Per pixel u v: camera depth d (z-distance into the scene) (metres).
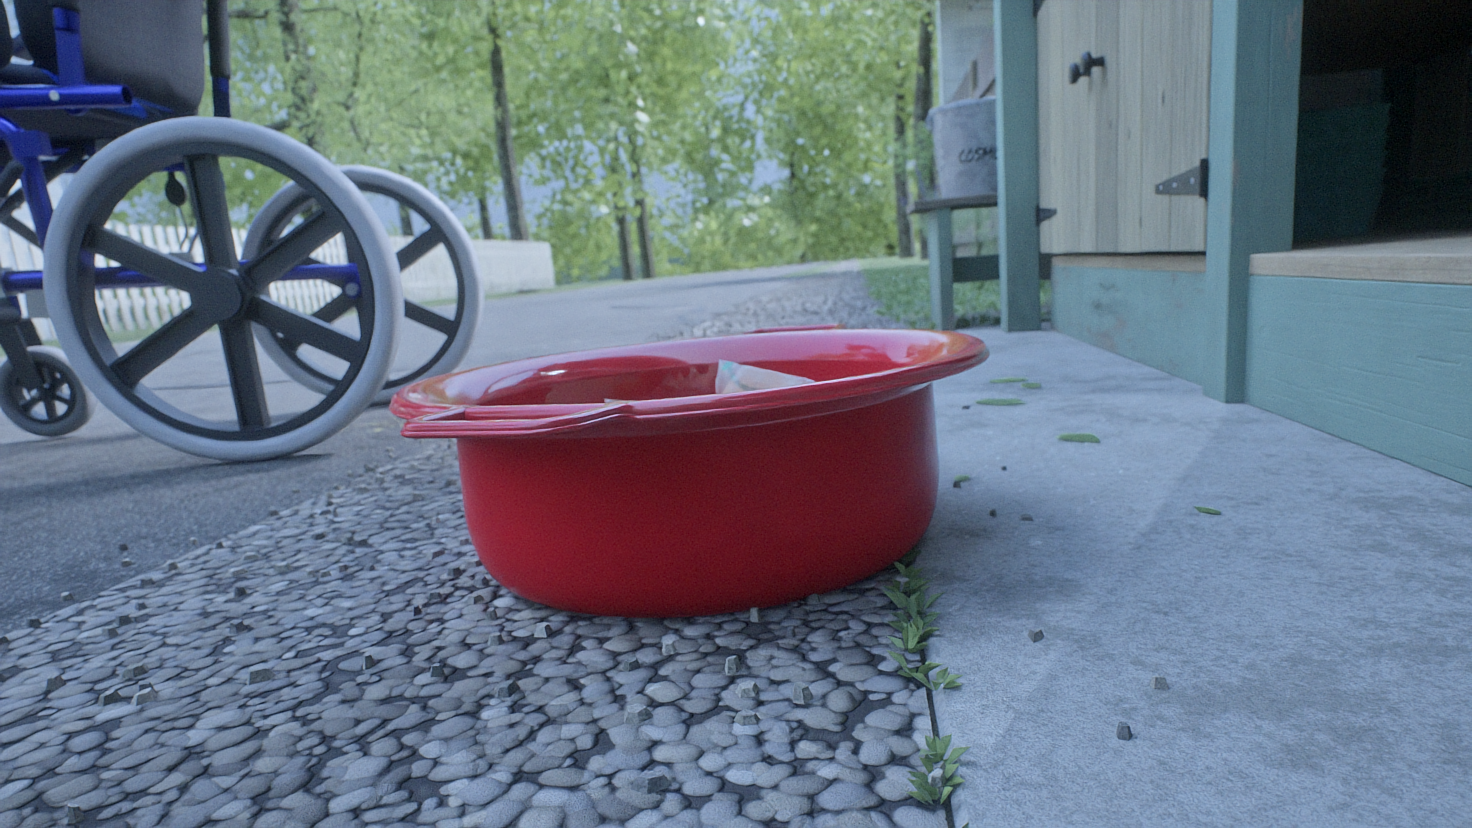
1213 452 0.739
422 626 0.506
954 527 0.600
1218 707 0.348
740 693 0.391
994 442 0.847
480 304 1.544
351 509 0.804
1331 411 0.758
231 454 1.084
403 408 0.489
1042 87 1.704
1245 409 0.898
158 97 1.265
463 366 2.210
